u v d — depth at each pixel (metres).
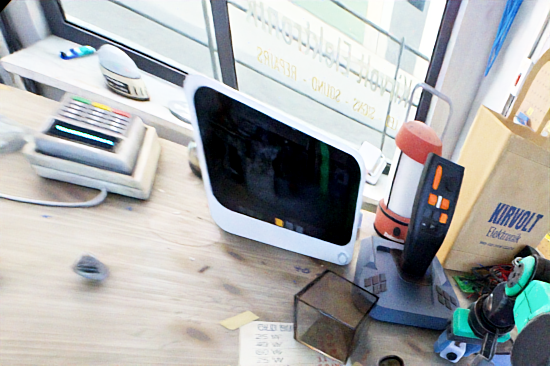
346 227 0.435
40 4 1.160
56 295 0.286
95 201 0.366
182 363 0.284
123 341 0.279
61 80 1.062
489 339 0.309
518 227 0.586
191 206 0.431
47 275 0.294
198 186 0.466
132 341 0.282
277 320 0.358
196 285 0.347
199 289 0.345
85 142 0.365
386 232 0.584
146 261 0.344
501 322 0.297
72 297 0.289
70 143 0.356
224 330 0.322
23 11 1.111
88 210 0.359
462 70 1.423
